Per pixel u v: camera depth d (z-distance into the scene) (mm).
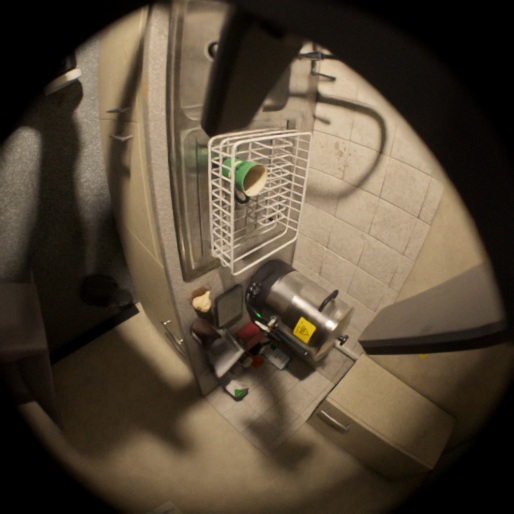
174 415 1242
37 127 720
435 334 53
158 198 580
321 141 855
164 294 1040
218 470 1014
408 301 82
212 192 659
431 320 59
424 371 914
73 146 955
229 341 973
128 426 1131
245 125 96
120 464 926
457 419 802
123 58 500
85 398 1194
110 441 1024
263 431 1211
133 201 856
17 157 709
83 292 1361
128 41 441
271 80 74
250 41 51
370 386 1031
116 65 551
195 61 560
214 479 968
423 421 848
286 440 1176
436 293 70
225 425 1232
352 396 998
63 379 1246
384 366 1095
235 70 61
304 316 908
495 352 595
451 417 824
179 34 349
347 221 940
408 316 73
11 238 871
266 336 1435
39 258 1078
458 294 57
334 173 885
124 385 1333
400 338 65
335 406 966
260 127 687
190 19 440
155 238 821
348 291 1083
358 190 845
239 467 1039
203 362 1142
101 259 1445
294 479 986
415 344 61
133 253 1184
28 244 983
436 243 703
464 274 63
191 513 776
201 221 723
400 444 781
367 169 780
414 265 802
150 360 1500
